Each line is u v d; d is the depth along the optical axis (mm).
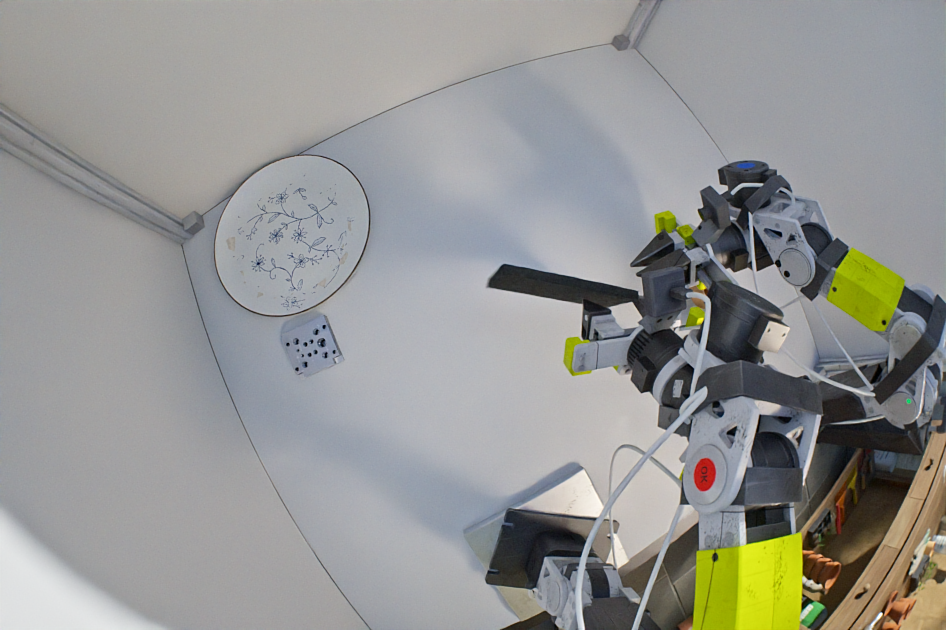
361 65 418
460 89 548
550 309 496
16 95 120
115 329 290
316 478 462
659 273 249
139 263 374
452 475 464
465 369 484
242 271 491
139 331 332
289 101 414
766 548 116
